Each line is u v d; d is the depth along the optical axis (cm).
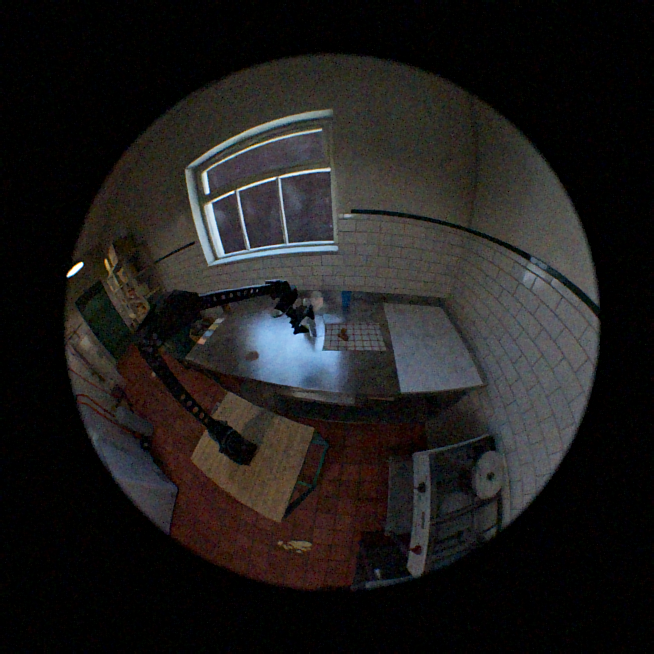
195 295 23.0
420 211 67.6
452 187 51.6
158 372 15.4
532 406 21.3
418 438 101.9
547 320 20.9
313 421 124.5
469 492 17.5
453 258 81.0
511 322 41.3
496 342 50.8
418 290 102.5
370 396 59.9
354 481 81.1
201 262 104.6
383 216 74.2
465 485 20.6
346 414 111.8
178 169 44.3
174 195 59.1
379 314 97.9
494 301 52.9
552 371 16.1
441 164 44.3
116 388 82.1
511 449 22.5
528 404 23.7
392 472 68.5
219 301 29.5
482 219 50.4
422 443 97.5
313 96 24.6
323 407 117.4
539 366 22.9
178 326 18.4
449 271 87.6
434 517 17.2
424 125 29.7
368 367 68.1
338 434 114.4
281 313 101.6
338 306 106.6
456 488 28.4
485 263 56.8
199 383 147.6
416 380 60.0
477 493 14.6
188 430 98.5
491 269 52.8
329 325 91.5
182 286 125.2
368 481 79.9
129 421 50.7
